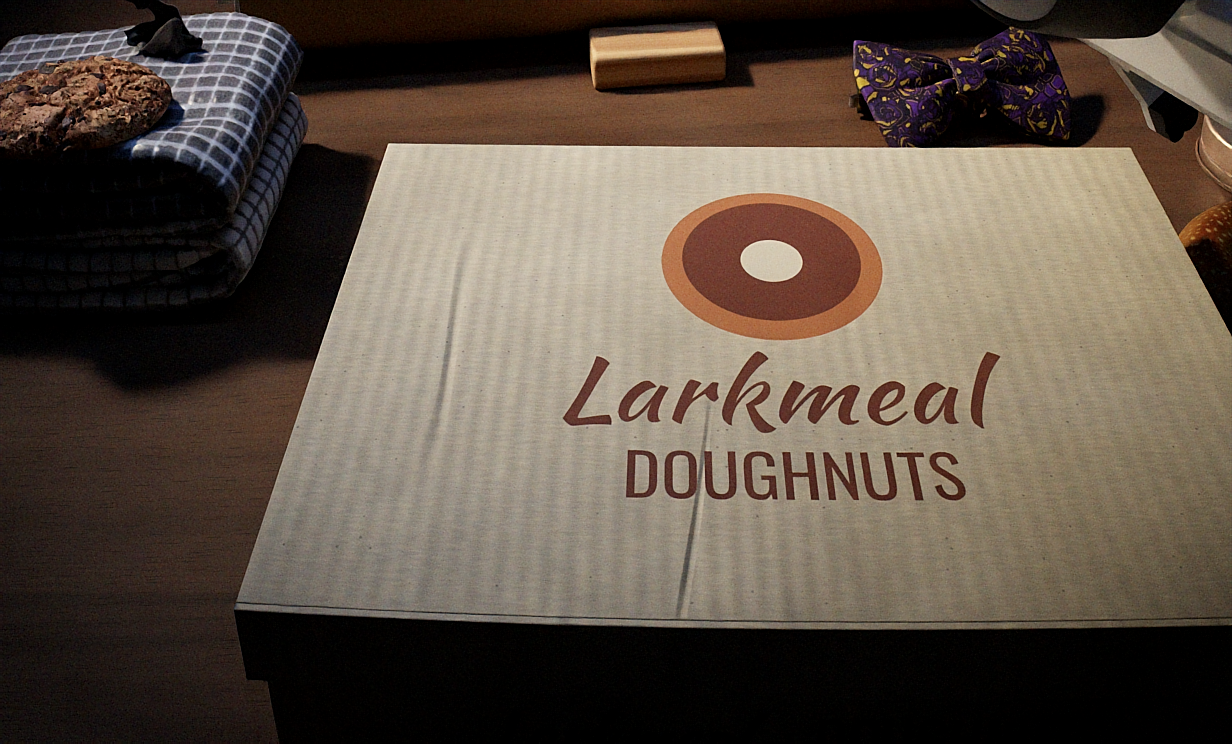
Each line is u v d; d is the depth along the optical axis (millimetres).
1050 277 488
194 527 484
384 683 372
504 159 567
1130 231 511
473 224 526
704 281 491
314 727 389
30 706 416
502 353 459
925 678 362
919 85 707
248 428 530
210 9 864
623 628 359
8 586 459
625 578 373
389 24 776
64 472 508
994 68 714
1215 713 371
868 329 466
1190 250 561
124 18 855
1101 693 362
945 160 559
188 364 564
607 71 759
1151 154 692
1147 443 412
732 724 380
